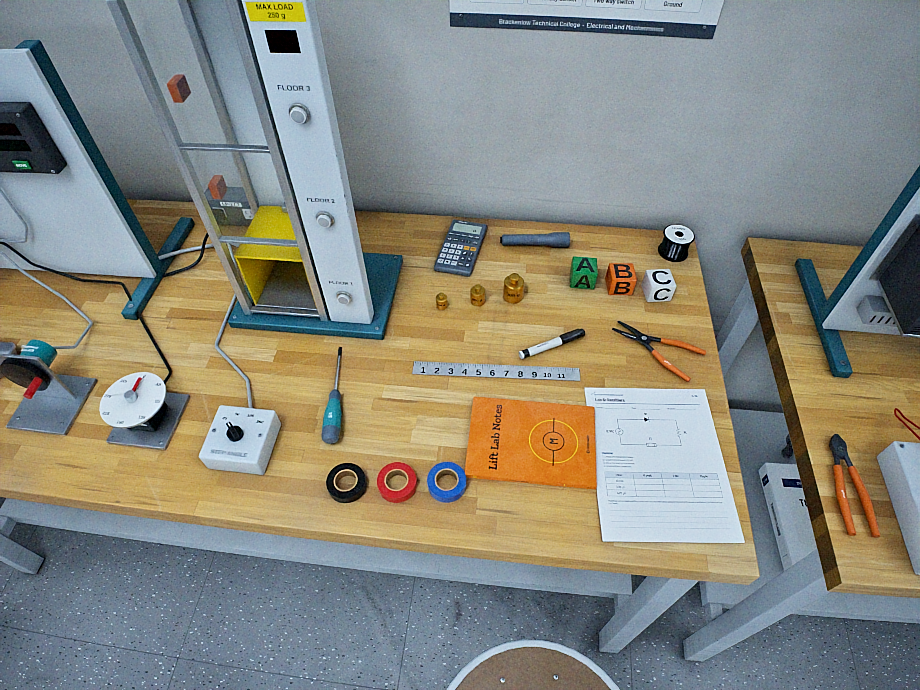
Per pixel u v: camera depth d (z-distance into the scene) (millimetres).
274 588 1648
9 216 1089
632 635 1342
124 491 918
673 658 1517
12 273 1239
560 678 965
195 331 1125
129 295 1158
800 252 1237
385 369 1061
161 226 1324
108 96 1193
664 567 833
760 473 1598
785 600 1023
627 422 982
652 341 1091
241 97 930
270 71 717
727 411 993
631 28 974
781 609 1066
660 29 969
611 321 1123
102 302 1178
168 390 1039
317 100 743
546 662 981
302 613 1605
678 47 990
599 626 1572
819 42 949
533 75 1063
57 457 957
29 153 923
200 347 1100
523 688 957
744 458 1637
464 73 1075
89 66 1141
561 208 1297
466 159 1225
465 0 970
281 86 732
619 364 1059
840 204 1196
